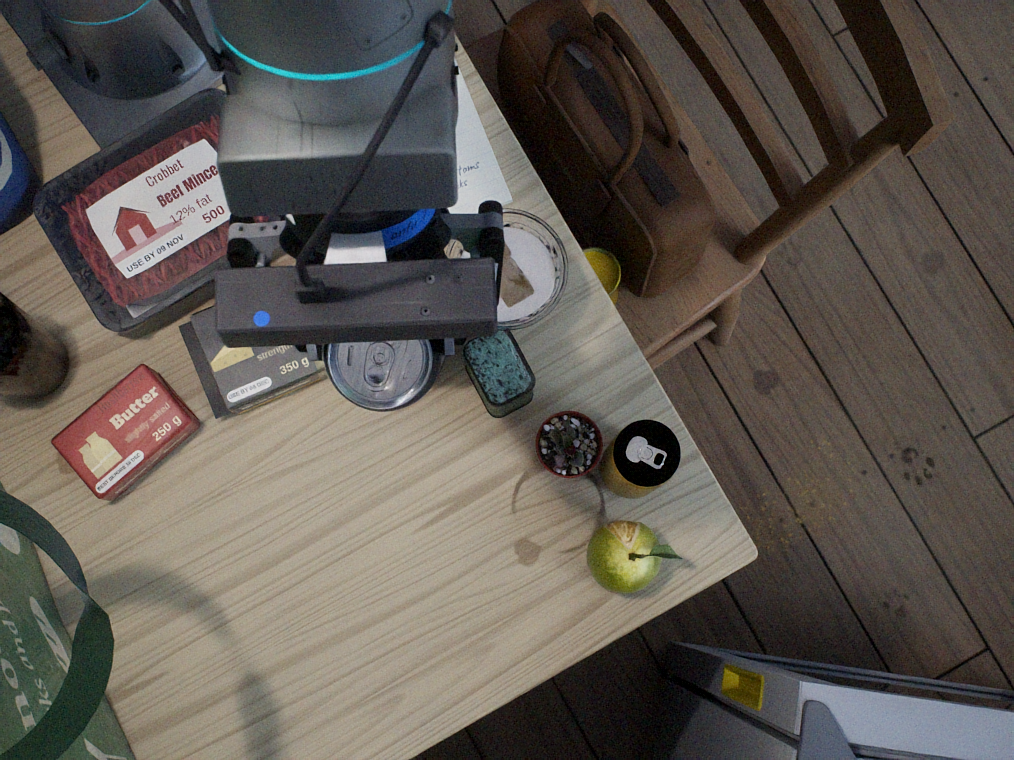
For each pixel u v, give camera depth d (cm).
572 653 114.6
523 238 110.6
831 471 191.9
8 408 117.5
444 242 67.7
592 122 131.1
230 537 116.0
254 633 114.8
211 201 115.1
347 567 115.6
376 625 114.9
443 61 56.2
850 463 191.8
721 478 191.7
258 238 67.7
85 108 119.7
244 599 115.2
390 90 54.4
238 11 51.3
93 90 119.4
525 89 135.4
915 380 193.7
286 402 117.6
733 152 198.4
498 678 114.3
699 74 200.1
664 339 149.0
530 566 115.6
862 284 195.6
